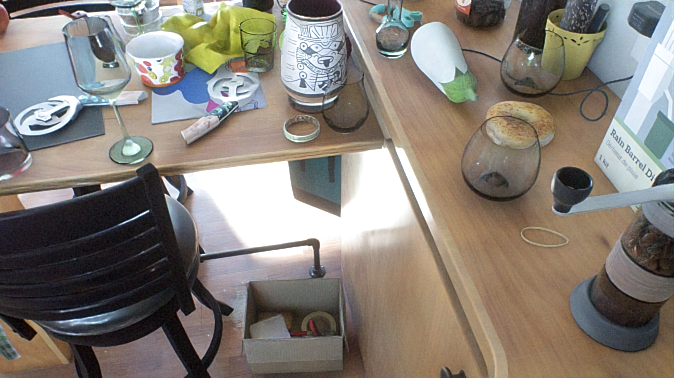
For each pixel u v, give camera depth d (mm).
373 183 1043
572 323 509
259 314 1639
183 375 1528
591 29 766
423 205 649
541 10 833
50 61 1092
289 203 2049
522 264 562
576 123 749
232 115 952
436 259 645
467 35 946
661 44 548
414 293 756
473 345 559
